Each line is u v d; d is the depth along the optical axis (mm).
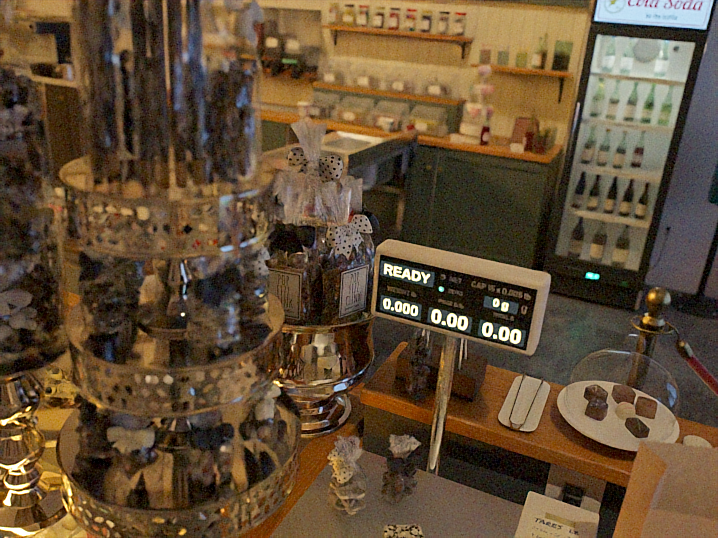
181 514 730
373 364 3288
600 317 3981
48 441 1029
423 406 1058
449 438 1088
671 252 4415
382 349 3436
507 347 872
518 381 1135
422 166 4378
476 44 4480
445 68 4623
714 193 3838
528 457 1035
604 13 3572
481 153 4188
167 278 765
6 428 856
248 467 799
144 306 799
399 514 921
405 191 4431
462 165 4266
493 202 4259
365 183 4061
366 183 4062
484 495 969
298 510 915
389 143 3897
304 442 2460
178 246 757
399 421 1120
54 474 979
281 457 820
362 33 4795
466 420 1030
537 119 4300
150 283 878
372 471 1002
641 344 1936
